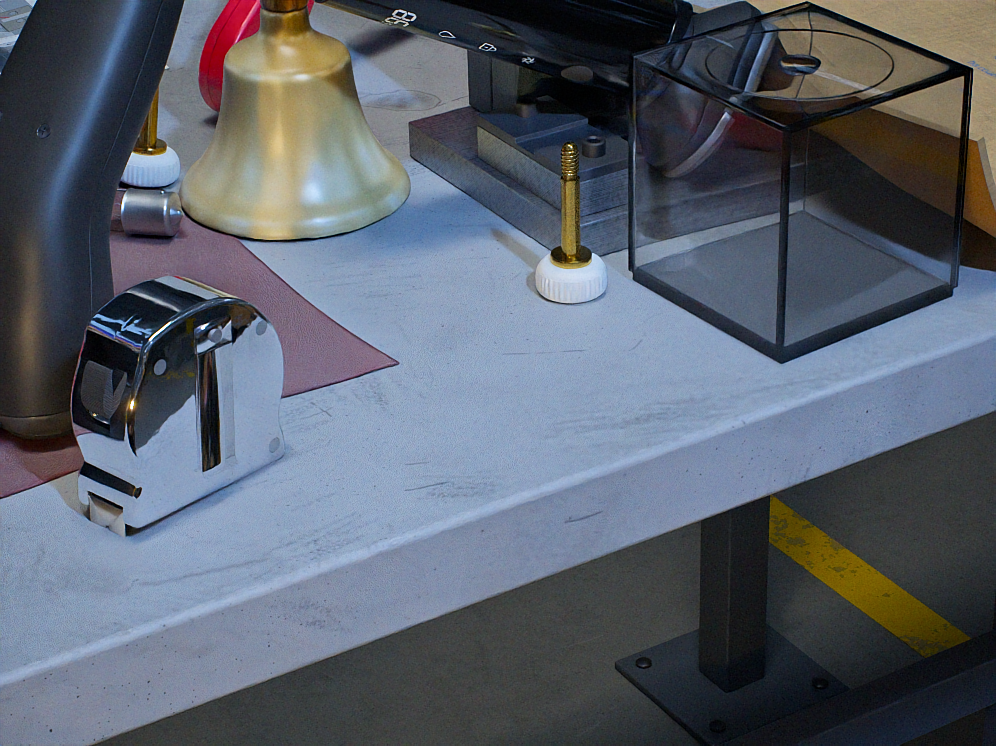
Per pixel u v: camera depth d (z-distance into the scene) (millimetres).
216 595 665
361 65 994
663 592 2170
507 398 755
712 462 741
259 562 679
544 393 757
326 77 850
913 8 1020
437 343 787
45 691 643
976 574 2182
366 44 1014
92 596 666
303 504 705
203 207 863
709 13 856
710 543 1979
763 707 2008
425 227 862
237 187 858
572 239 804
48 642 648
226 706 2041
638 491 729
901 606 2141
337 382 765
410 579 695
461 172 883
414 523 694
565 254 808
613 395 755
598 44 829
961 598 2151
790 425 752
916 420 782
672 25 842
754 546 1970
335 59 854
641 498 731
